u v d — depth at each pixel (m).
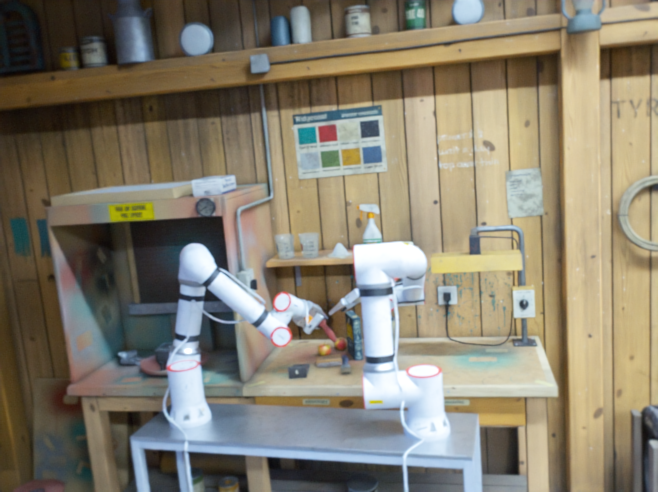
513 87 2.797
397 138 2.933
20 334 3.520
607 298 2.879
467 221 2.939
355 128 2.957
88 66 3.029
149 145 3.174
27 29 3.121
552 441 3.046
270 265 2.907
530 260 2.915
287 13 2.927
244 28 2.978
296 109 2.998
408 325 3.081
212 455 3.208
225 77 2.898
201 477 2.978
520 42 2.631
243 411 2.427
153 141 3.166
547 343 2.968
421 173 2.940
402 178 2.961
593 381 2.817
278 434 2.212
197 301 2.436
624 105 2.722
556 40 2.603
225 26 2.994
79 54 3.090
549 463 3.068
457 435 2.098
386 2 2.836
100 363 3.020
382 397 2.072
